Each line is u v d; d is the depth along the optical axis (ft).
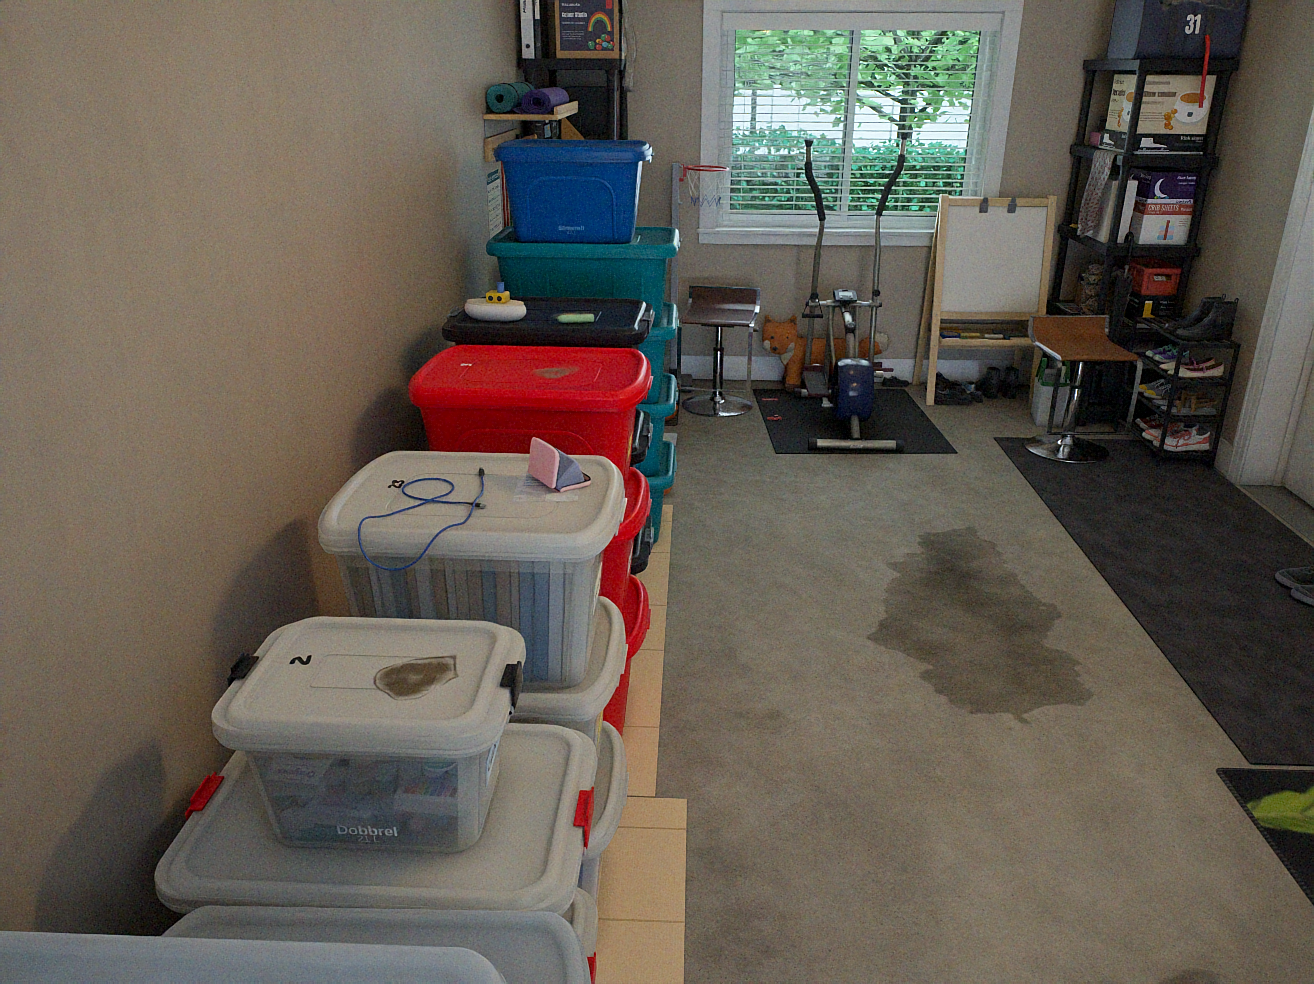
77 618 4.659
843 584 12.364
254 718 4.479
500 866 4.776
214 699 6.026
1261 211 14.907
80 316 4.635
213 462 5.953
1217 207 16.169
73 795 4.656
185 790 5.698
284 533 7.015
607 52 15.369
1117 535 13.639
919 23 17.761
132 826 5.159
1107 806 8.674
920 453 16.546
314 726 4.453
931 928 7.438
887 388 19.885
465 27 12.107
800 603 11.923
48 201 4.390
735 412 18.321
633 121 18.591
